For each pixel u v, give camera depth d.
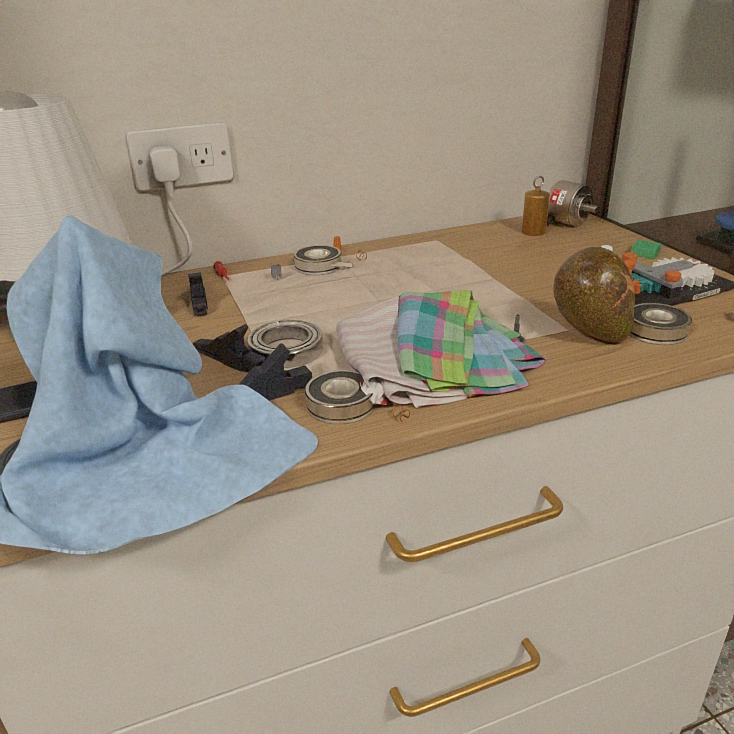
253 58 0.807
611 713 0.919
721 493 0.764
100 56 0.750
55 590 0.501
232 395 0.580
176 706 0.605
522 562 0.690
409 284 0.811
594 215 1.043
